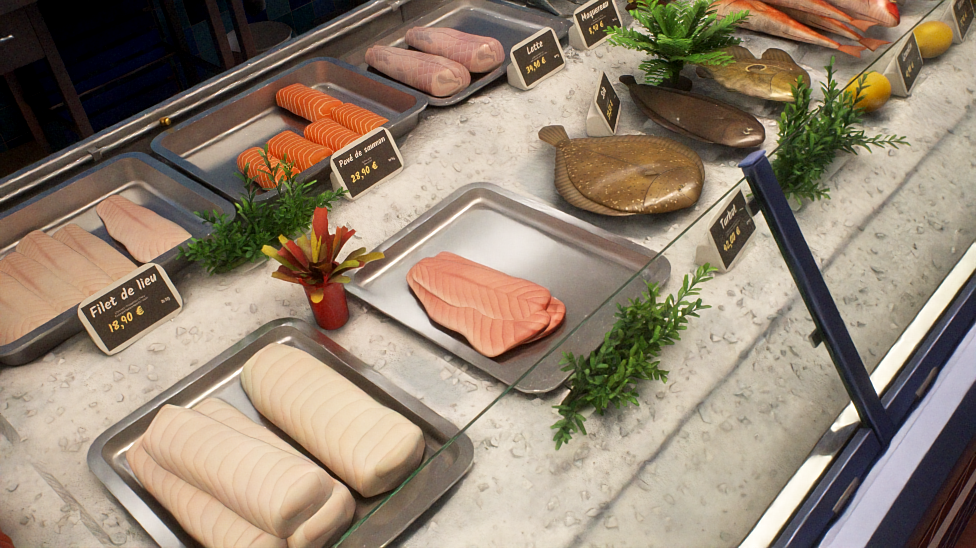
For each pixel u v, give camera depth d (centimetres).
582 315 101.2
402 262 111.5
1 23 230.5
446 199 117.8
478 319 99.5
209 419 84.4
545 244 111.7
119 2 288.2
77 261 107.8
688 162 116.5
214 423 83.8
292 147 122.5
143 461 86.7
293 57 141.1
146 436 84.9
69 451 91.8
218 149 129.7
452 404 92.4
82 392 94.7
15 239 115.4
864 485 91.3
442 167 122.8
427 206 118.6
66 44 299.1
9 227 114.4
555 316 99.4
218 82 134.3
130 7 291.3
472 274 103.6
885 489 89.2
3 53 233.6
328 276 101.0
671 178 112.8
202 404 90.8
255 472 79.1
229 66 287.2
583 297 103.5
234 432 82.7
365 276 109.1
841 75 137.1
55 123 306.5
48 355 97.8
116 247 113.3
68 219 119.0
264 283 106.7
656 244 109.6
